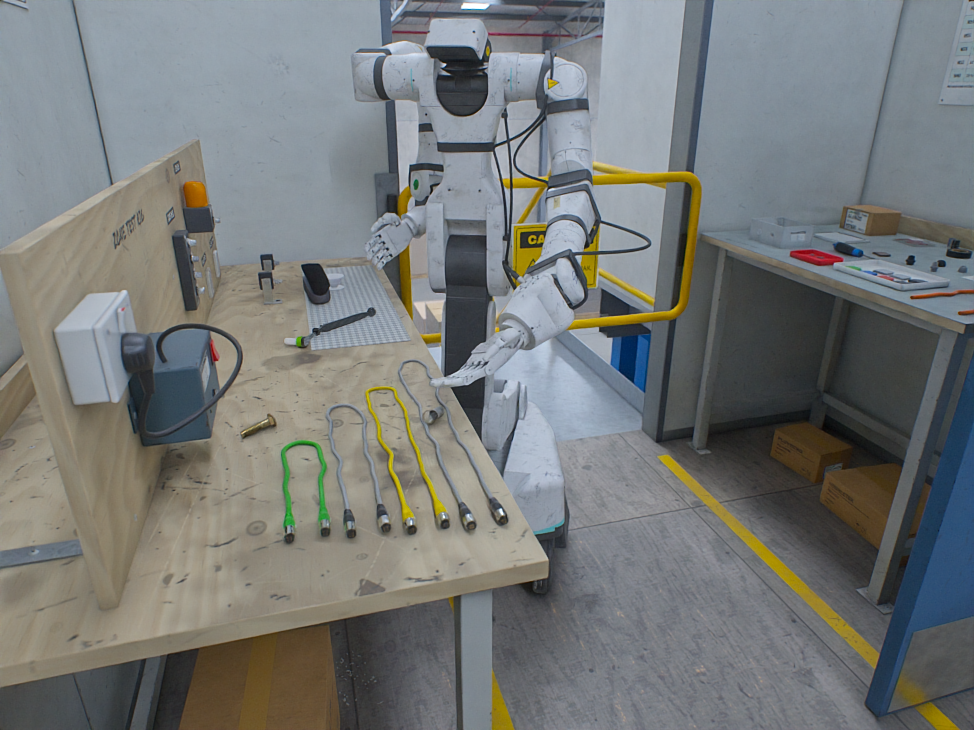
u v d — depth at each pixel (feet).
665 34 12.119
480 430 5.698
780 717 5.012
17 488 2.814
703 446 8.685
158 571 2.330
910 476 5.570
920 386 7.823
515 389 6.882
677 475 8.146
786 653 5.580
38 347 1.801
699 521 7.283
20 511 2.661
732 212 7.896
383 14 6.079
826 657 5.541
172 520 2.605
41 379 1.834
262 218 6.462
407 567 2.349
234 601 2.193
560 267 3.806
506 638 5.733
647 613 6.006
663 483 7.984
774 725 4.949
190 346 2.810
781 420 9.390
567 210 4.375
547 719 4.996
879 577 6.004
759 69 7.308
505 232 5.230
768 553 6.778
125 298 2.187
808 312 8.792
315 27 5.977
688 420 8.920
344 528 2.498
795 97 7.557
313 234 6.653
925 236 7.464
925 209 7.513
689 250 7.767
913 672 4.865
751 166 7.735
